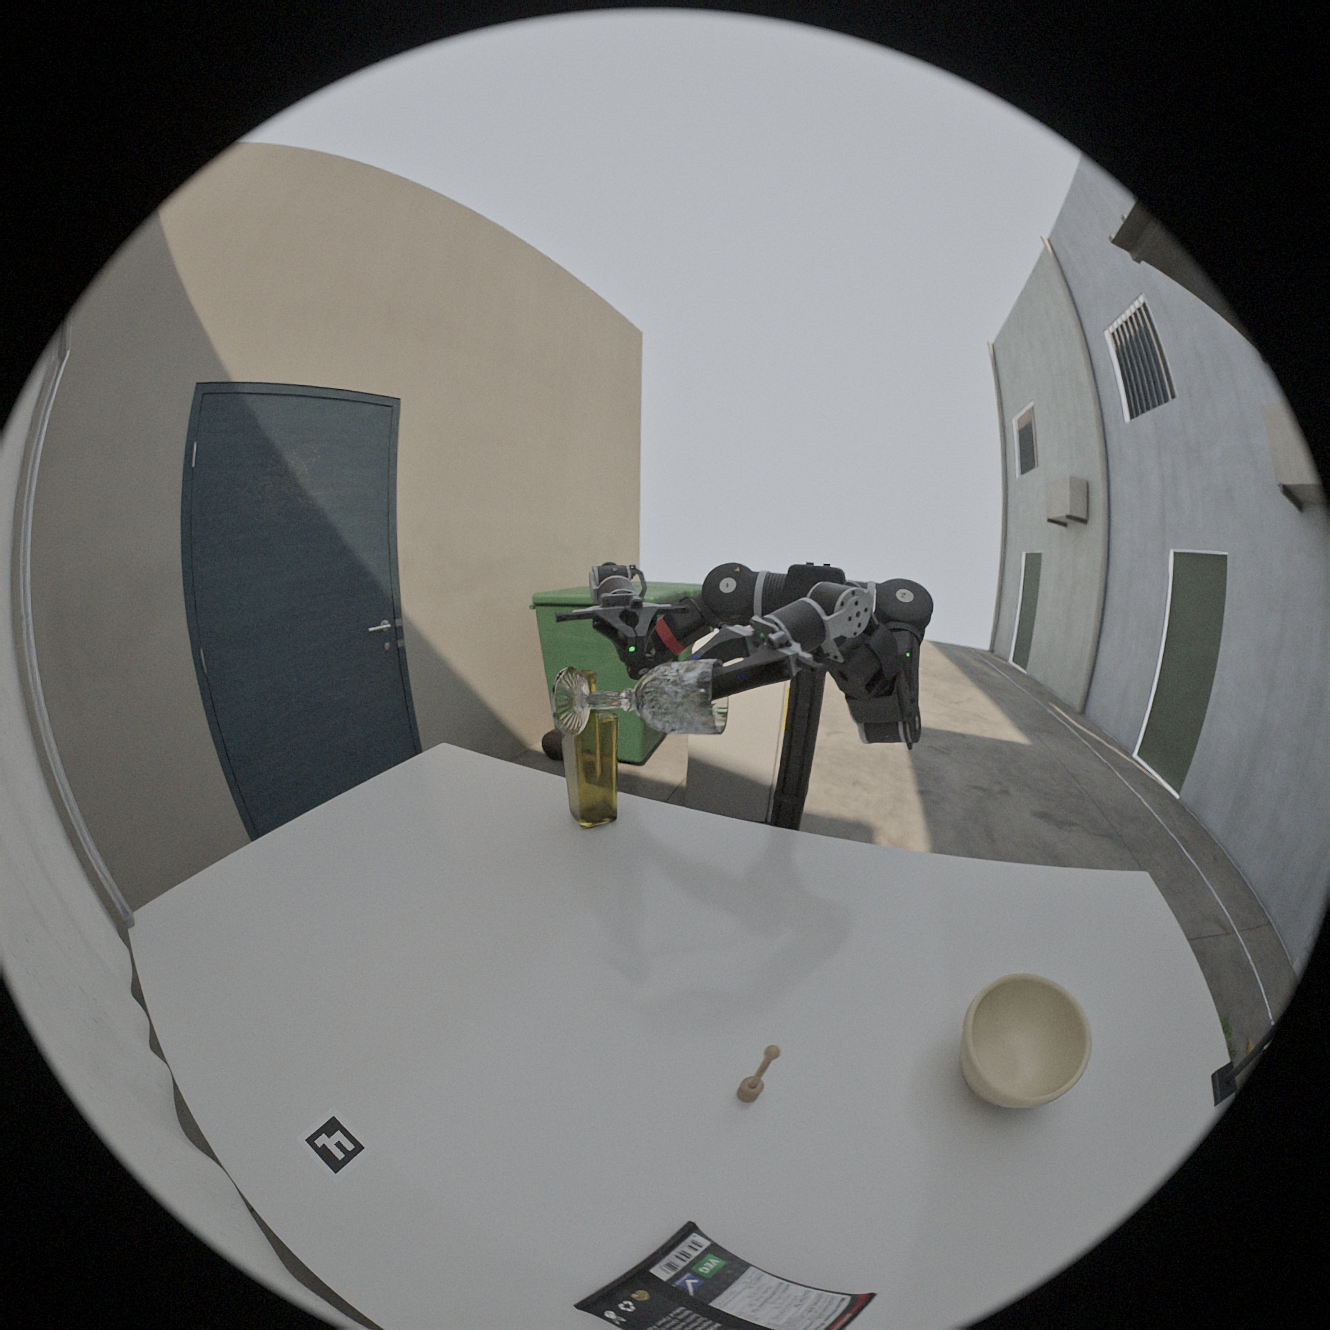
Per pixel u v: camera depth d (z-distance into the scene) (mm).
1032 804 1961
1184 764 1593
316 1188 97
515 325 1824
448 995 357
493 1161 190
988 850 1645
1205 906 665
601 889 544
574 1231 136
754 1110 251
